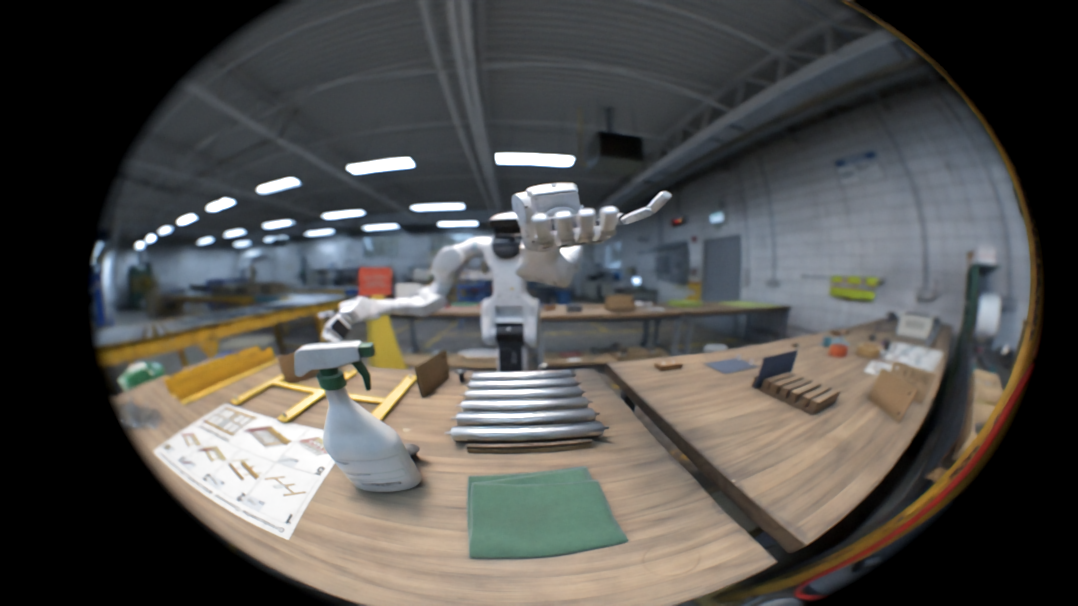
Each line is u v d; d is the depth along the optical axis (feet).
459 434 1.118
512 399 1.681
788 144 7.077
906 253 3.597
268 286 9.007
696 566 0.247
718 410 1.417
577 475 0.923
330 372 0.627
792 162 7.315
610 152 10.144
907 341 1.971
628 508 0.672
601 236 0.822
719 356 2.594
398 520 0.460
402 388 1.736
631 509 0.663
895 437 0.461
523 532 0.516
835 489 0.374
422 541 0.373
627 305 7.944
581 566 0.330
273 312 4.662
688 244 16.324
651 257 21.481
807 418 1.057
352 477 0.562
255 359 1.454
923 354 1.260
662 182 16.840
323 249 31.081
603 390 1.999
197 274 15.939
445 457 1.003
